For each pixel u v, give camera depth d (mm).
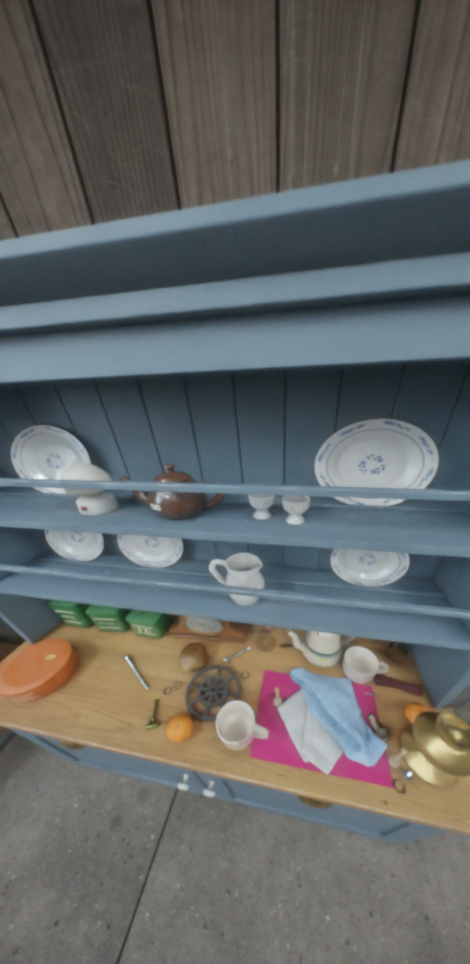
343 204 169
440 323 229
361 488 358
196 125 339
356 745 565
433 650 662
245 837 889
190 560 803
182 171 364
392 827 720
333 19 282
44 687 682
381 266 202
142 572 752
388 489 351
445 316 226
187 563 789
